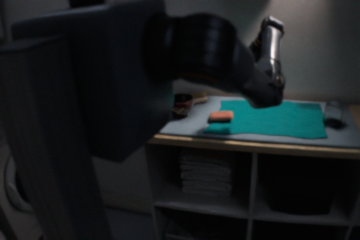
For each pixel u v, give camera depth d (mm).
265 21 931
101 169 1988
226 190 1290
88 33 432
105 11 404
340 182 1305
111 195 2055
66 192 468
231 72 471
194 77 460
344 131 1041
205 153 1290
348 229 1068
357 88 1257
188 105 1228
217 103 1389
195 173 1310
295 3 1205
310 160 1322
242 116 1237
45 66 402
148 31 475
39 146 428
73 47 458
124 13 421
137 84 476
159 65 477
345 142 969
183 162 1296
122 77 444
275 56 820
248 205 1255
